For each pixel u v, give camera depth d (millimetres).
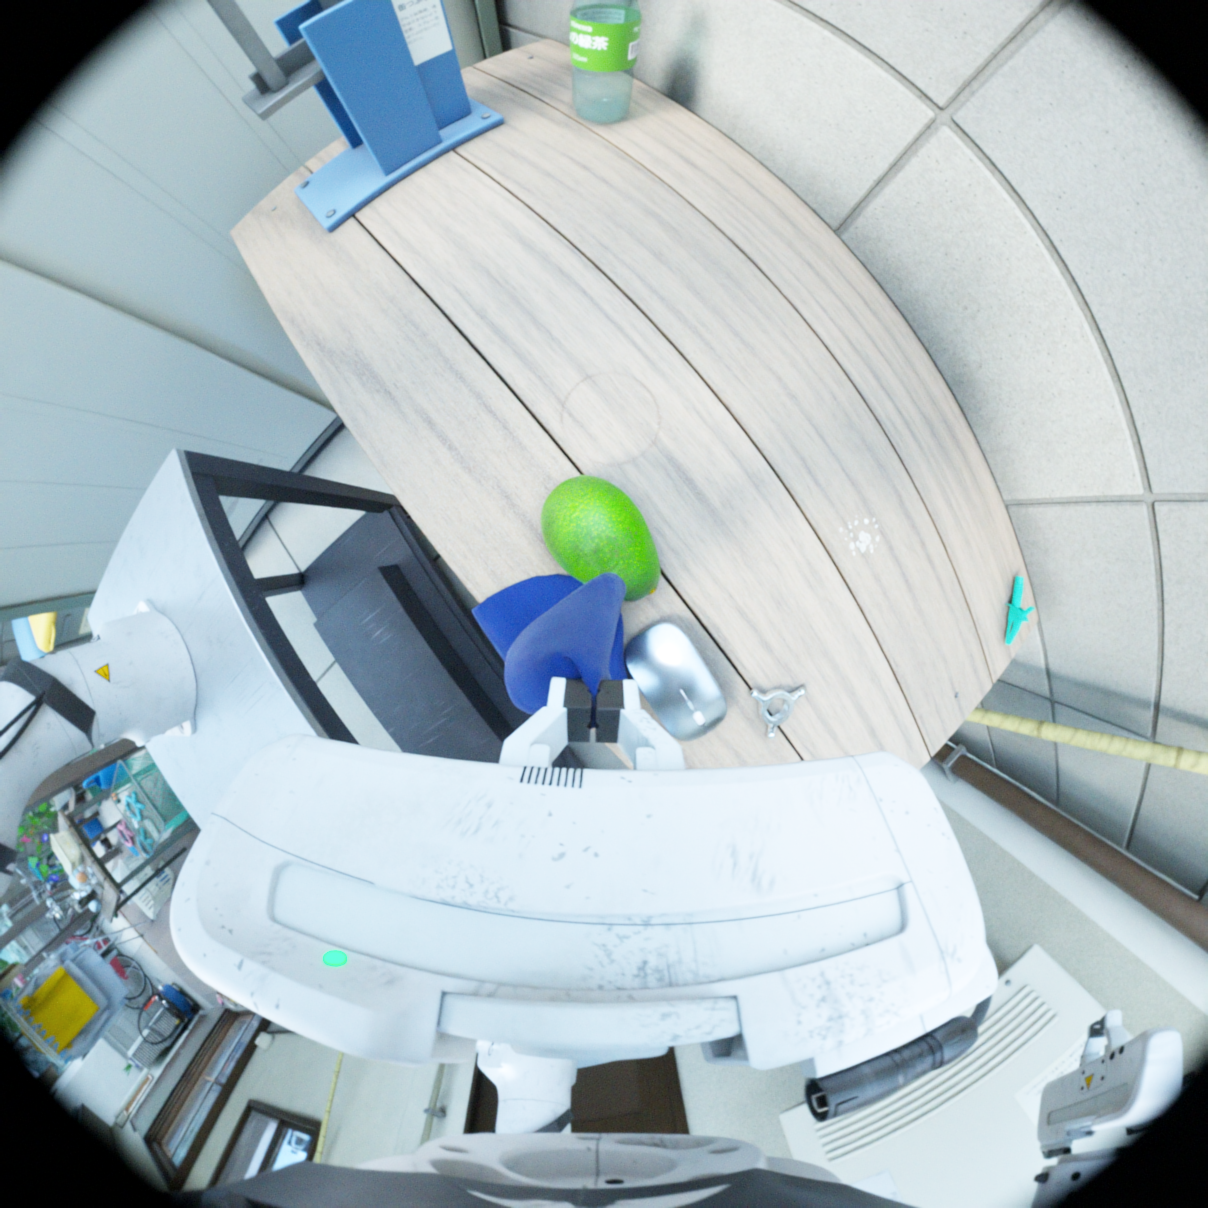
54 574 331
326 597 877
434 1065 738
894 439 315
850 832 76
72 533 346
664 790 89
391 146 201
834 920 59
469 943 55
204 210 223
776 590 325
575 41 142
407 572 885
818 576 326
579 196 266
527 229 269
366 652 802
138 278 211
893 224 231
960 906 53
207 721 316
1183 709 152
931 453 319
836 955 52
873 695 347
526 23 198
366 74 111
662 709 309
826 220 289
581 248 276
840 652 337
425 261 267
